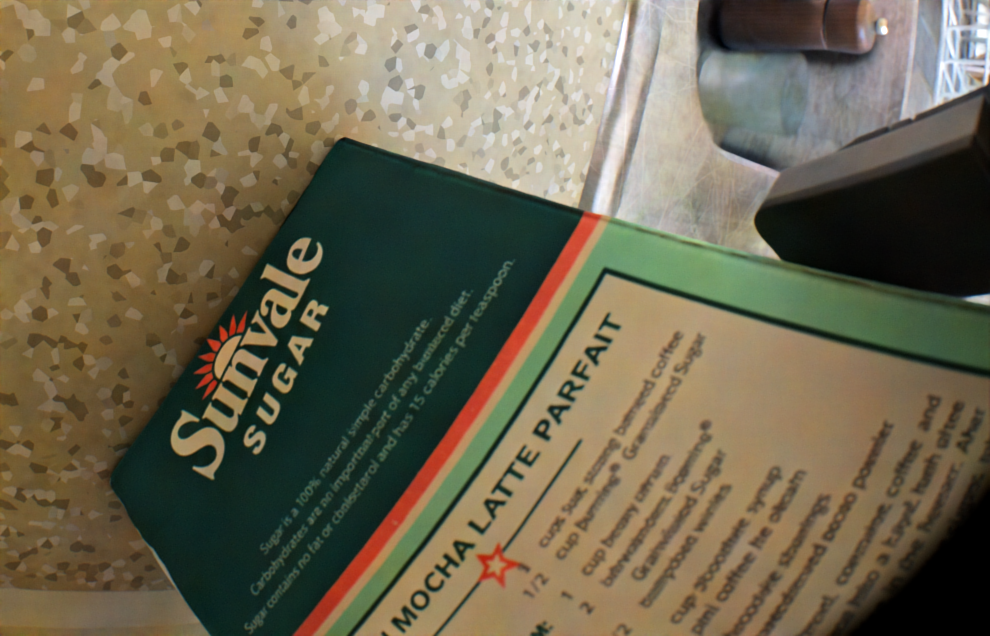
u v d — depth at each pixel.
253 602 0.078
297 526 0.085
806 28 0.474
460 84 0.163
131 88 0.122
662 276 0.077
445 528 0.071
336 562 0.076
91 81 0.118
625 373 0.071
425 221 0.113
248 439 0.105
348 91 0.146
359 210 0.125
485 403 0.081
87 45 0.117
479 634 0.056
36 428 0.111
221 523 0.094
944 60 0.453
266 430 0.104
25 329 0.111
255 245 0.136
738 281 0.070
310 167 0.142
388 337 0.101
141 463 0.115
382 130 0.151
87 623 0.108
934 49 0.534
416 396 0.089
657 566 0.050
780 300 0.064
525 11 0.173
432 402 0.087
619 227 0.087
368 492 0.082
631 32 0.195
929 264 0.053
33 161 0.113
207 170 0.130
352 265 0.117
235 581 0.083
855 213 0.060
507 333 0.087
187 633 0.116
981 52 0.777
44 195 0.114
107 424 0.119
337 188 0.133
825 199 0.063
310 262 0.124
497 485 0.071
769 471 0.050
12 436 0.109
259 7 0.135
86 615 0.109
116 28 0.120
